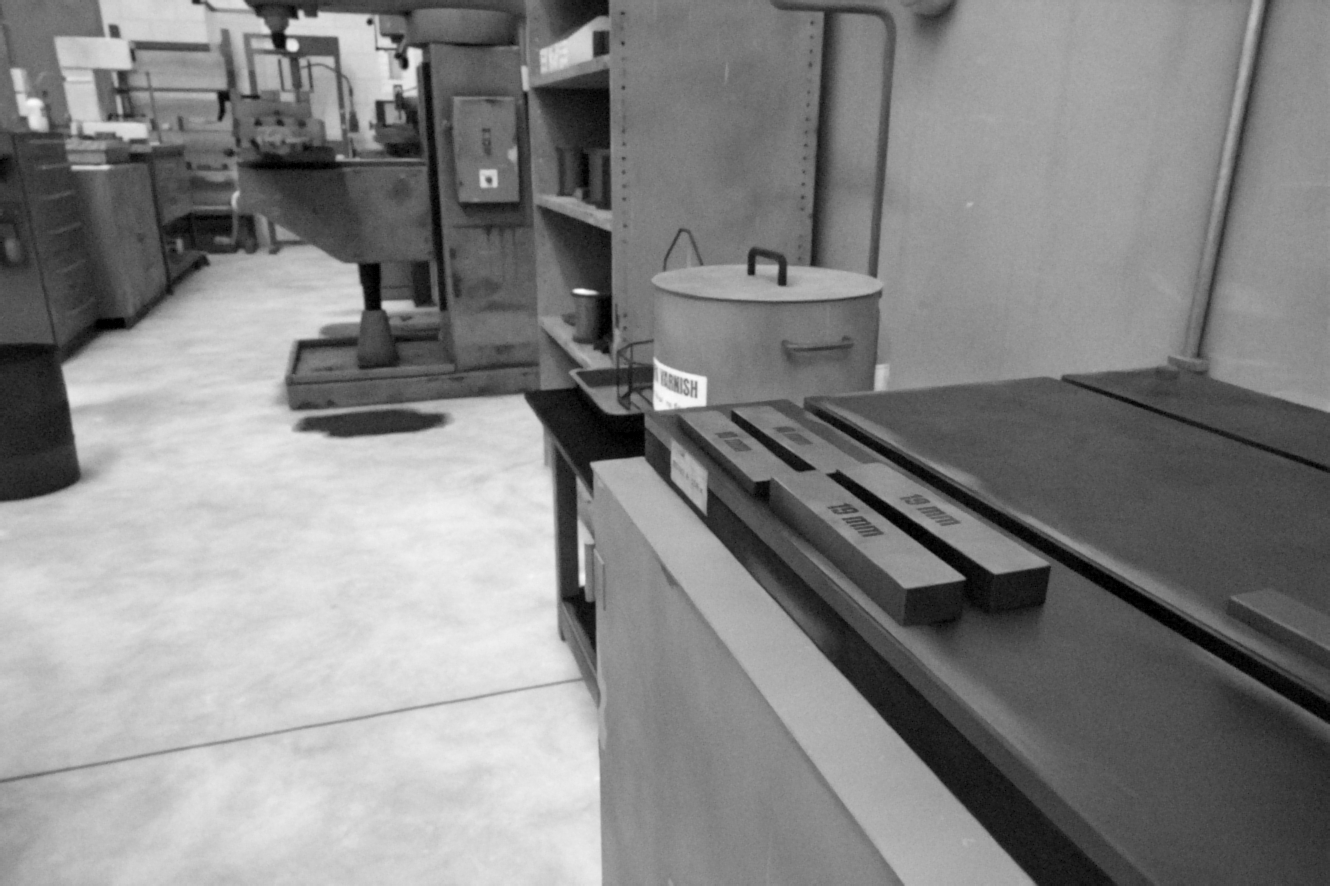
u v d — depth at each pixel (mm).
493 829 1330
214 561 2154
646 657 603
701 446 605
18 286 3802
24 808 1364
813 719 391
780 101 1823
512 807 1374
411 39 3286
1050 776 297
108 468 2743
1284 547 465
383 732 1543
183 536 2285
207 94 7594
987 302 1471
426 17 3215
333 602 1970
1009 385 766
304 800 1385
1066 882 289
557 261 2612
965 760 335
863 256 1817
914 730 367
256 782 1422
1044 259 1339
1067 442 623
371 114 8028
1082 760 304
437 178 3408
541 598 1994
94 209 4438
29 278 3806
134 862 1265
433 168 3393
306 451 2902
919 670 359
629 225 1803
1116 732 319
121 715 1583
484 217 3451
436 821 1344
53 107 7290
